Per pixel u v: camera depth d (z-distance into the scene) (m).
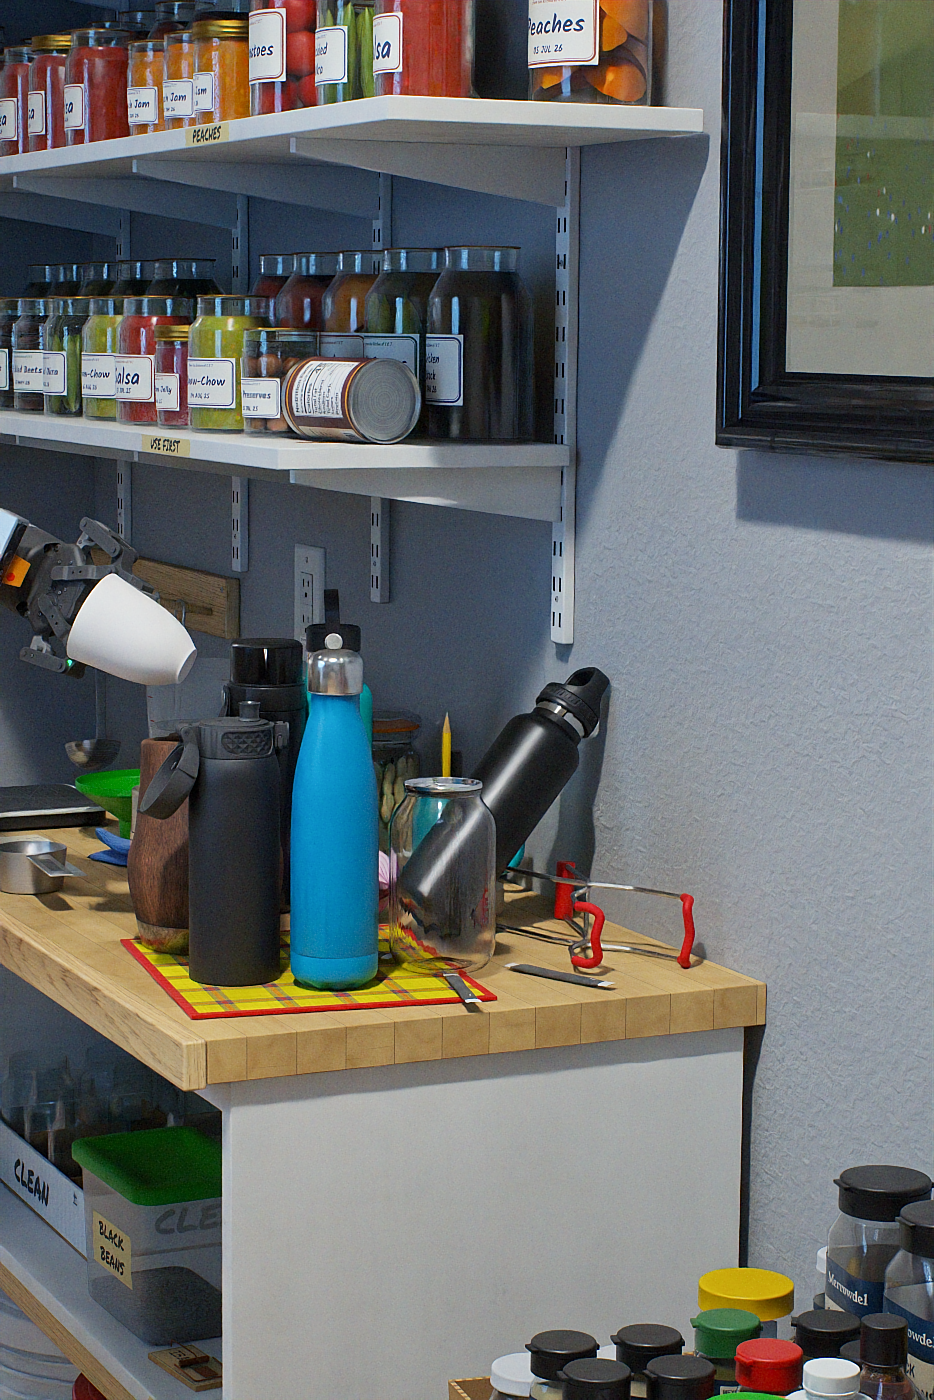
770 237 2.273
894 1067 2.211
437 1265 2.283
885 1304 2.034
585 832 2.649
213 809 2.309
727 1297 2.082
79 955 2.452
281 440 2.646
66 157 2.975
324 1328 2.247
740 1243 2.432
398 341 2.677
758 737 2.368
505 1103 2.291
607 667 2.596
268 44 2.564
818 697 2.283
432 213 2.882
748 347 2.300
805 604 2.294
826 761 2.277
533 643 2.726
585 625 2.630
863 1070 2.250
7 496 3.823
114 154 2.840
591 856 2.641
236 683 2.605
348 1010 2.265
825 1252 2.175
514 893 2.735
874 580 2.205
